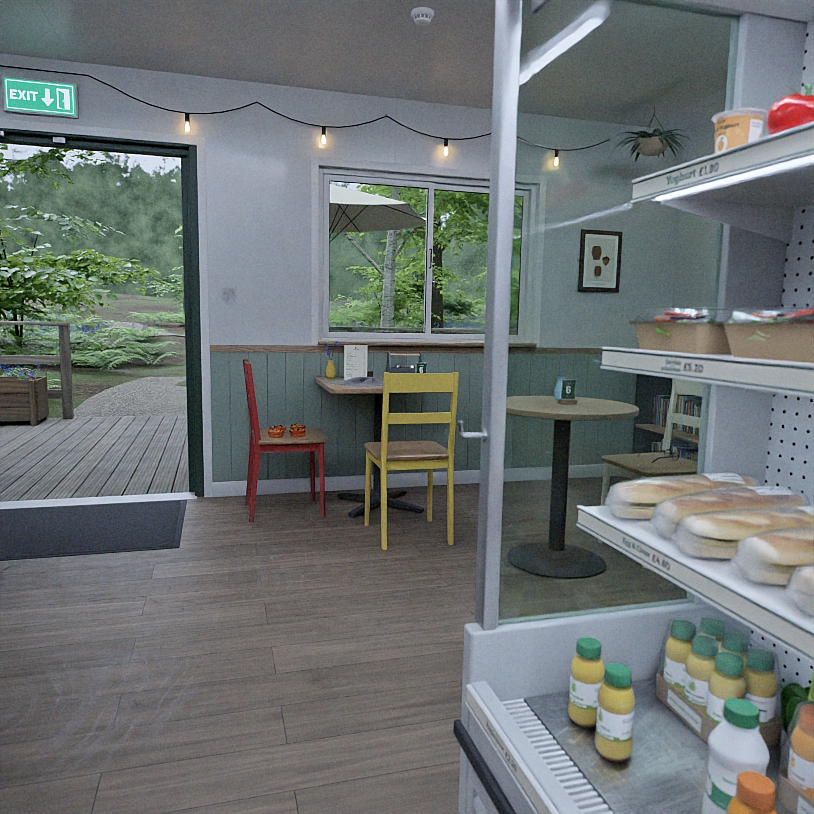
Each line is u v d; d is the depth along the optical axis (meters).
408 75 3.728
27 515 3.667
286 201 4.022
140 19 3.085
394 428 4.396
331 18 3.036
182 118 3.805
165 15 3.039
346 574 2.927
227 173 3.910
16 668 2.103
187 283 4.035
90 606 2.557
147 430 6.425
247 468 4.165
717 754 0.866
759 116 0.949
